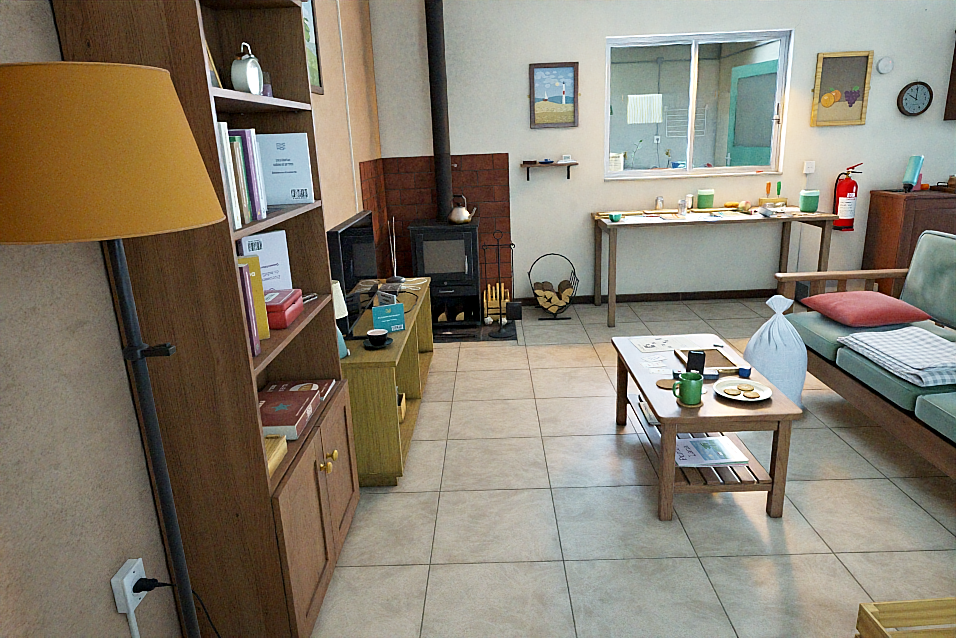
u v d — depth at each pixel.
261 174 1.724
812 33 4.655
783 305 2.961
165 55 1.242
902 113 4.799
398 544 2.221
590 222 5.052
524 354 4.089
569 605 1.901
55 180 0.836
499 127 4.857
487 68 4.740
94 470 1.310
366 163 4.279
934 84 4.745
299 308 1.901
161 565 1.554
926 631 1.565
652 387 2.398
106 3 1.217
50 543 1.175
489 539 2.228
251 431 1.465
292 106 1.801
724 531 2.220
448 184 4.636
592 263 5.143
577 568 2.061
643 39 4.745
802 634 1.758
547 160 4.837
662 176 4.962
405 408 3.113
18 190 0.836
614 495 2.466
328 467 1.867
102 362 1.349
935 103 4.782
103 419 1.345
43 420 1.168
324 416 1.957
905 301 3.236
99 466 1.326
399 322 2.783
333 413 2.047
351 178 3.834
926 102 4.758
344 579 2.054
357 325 2.902
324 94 3.268
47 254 1.194
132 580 1.376
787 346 2.949
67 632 1.212
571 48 4.697
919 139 4.855
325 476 1.927
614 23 4.648
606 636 1.779
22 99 0.827
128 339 1.043
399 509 2.431
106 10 1.220
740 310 4.872
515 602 1.922
